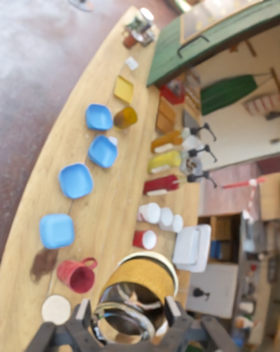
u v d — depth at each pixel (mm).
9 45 1328
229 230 2033
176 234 971
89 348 87
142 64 992
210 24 702
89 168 644
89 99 695
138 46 1013
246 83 1483
